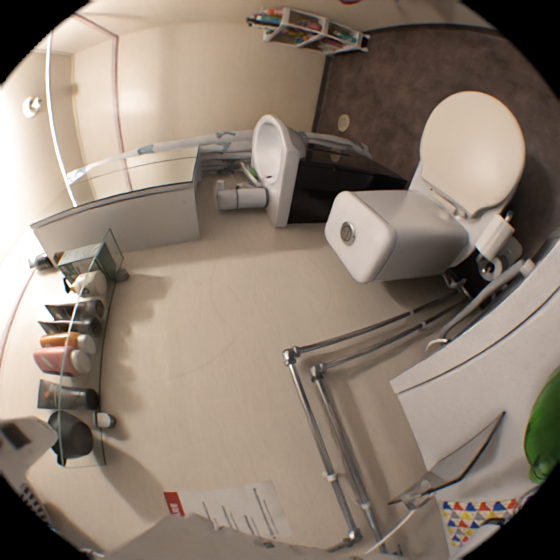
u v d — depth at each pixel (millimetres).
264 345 428
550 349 55
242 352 411
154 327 413
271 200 716
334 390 372
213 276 542
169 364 364
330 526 161
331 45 804
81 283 345
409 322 512
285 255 637
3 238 369
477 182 324
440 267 495
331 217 535
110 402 272
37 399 188
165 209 510
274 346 430
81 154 1052
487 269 434
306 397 330
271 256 625
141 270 521
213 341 418
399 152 937
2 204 314
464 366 168
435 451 177
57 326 282
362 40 666
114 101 866
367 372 404
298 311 500
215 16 503
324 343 410
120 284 476
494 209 317
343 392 370
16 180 382
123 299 446
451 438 158
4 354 192
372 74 814
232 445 277
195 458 246
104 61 498
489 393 122
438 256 442
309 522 171
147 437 250
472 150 298
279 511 189
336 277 599
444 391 193
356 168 629
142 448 231
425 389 229
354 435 304
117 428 241
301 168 588
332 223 535
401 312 535
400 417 326
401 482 215
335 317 500
